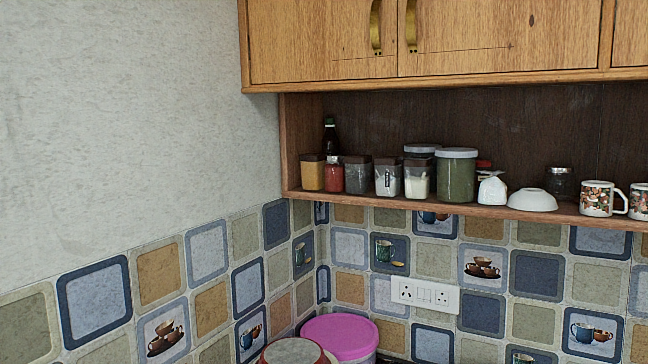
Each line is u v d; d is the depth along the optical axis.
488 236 1.368
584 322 1.278
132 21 0.904
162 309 1.009
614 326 1.243
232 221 1.206
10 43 0.710
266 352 1.276
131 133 0.918
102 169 0.865
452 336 1.474
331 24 1.067
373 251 1.563
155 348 1.000
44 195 0.771
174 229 1.035
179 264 1.048
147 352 0.981
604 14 0.804
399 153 1.461
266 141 1.330
